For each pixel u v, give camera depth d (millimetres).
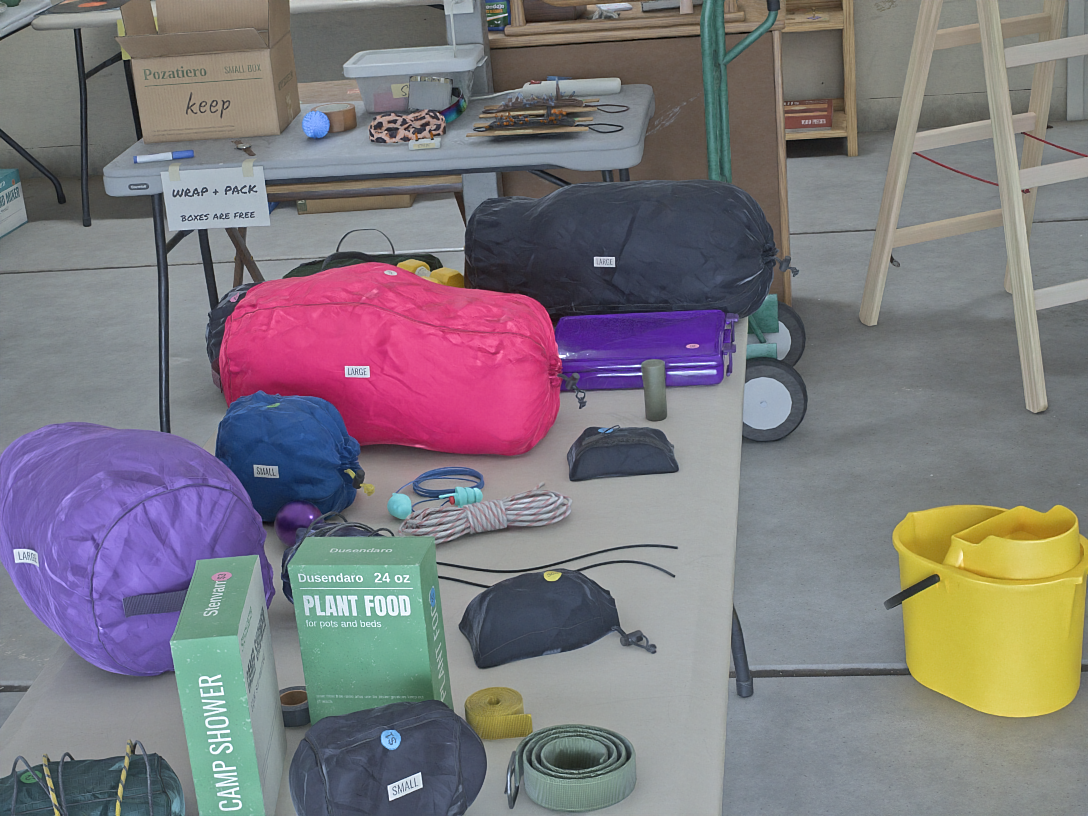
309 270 5426
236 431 2429
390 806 1739
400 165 4329
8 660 3826
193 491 2056
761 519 4142
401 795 1743
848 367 4956
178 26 4791
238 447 2423
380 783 1727
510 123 4339
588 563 2284
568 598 2084
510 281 3095
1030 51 4546
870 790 3137
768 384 4476
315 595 1877
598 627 2099
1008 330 5113
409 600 1861
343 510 2492
